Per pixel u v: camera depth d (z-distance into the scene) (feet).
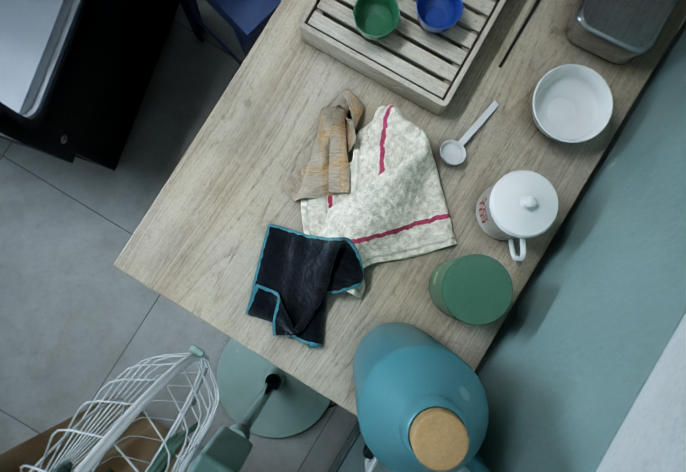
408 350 1.750
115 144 4.745
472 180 2.691
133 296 5.072
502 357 2.532
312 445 4.982
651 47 2.734
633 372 1.528
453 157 2.679
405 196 2.571
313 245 2.572
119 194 5.134
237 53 5.223
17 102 3.475
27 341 5.045
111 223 5.116
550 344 2.130
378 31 2.564
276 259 2.656
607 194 2.474
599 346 1.778
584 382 1.738
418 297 2.653
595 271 2.128
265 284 2.647
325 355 2.635
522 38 2.738
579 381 1.770
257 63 2.731
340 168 2.627
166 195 2.687
